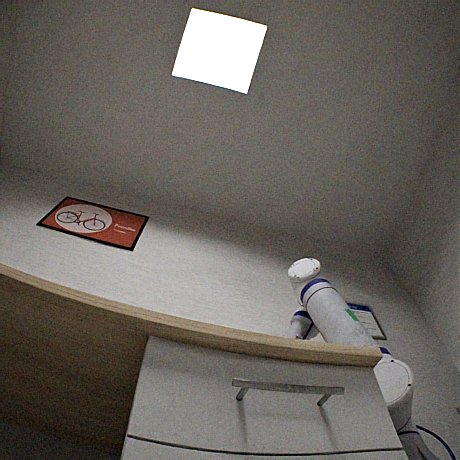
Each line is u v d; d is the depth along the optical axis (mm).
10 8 1768
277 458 314
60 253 1627
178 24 1977
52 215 1928
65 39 1979
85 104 2245
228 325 1515
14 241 1572
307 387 386
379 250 2793
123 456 273
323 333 938
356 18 1882
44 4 1823
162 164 2472
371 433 363
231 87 2159
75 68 2104
